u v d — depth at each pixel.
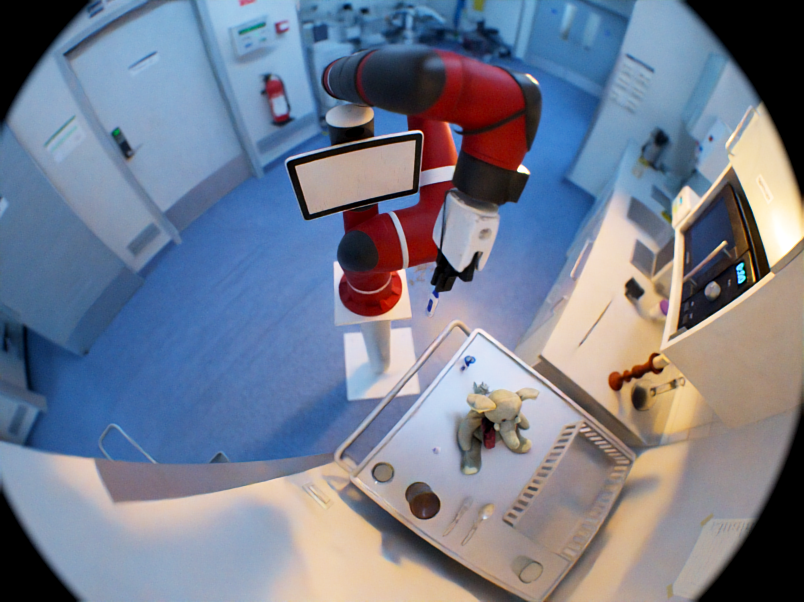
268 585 0.206
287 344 1.886
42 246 1.070
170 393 1.713
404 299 0.950
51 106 0.640
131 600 0.069
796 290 0.134
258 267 2.165
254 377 1.784
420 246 0.608
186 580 0.132
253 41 1.515
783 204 0.143
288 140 2.623
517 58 4.637
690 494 0.389
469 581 0.664
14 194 0.675
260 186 2.606
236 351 1.863
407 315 0.925
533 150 2.870
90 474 0.136
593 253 1.096
